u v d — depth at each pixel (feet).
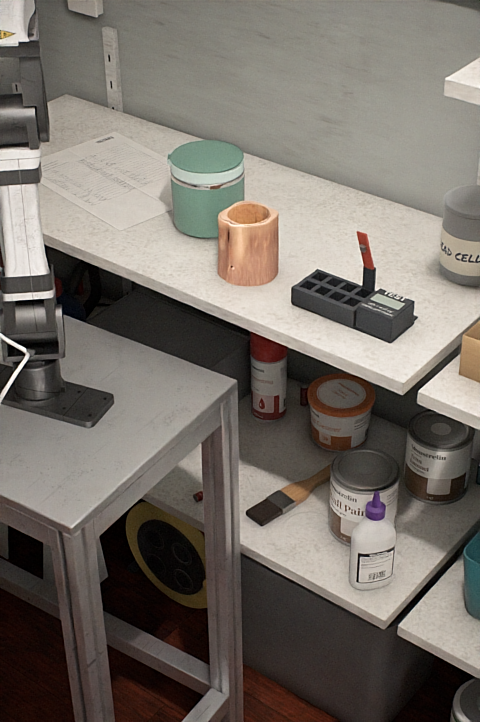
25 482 5.067
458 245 5.622
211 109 6.991
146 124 7.254
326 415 6.828
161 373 5.684
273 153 6.852
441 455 6.407
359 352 5.301
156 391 5.570
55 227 6.244
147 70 7.166
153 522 7.613
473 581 5.864
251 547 6.353
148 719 7.171
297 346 5.415
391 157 6.353
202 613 7.845
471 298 5.644
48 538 4.985
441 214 6.323
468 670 5.815
